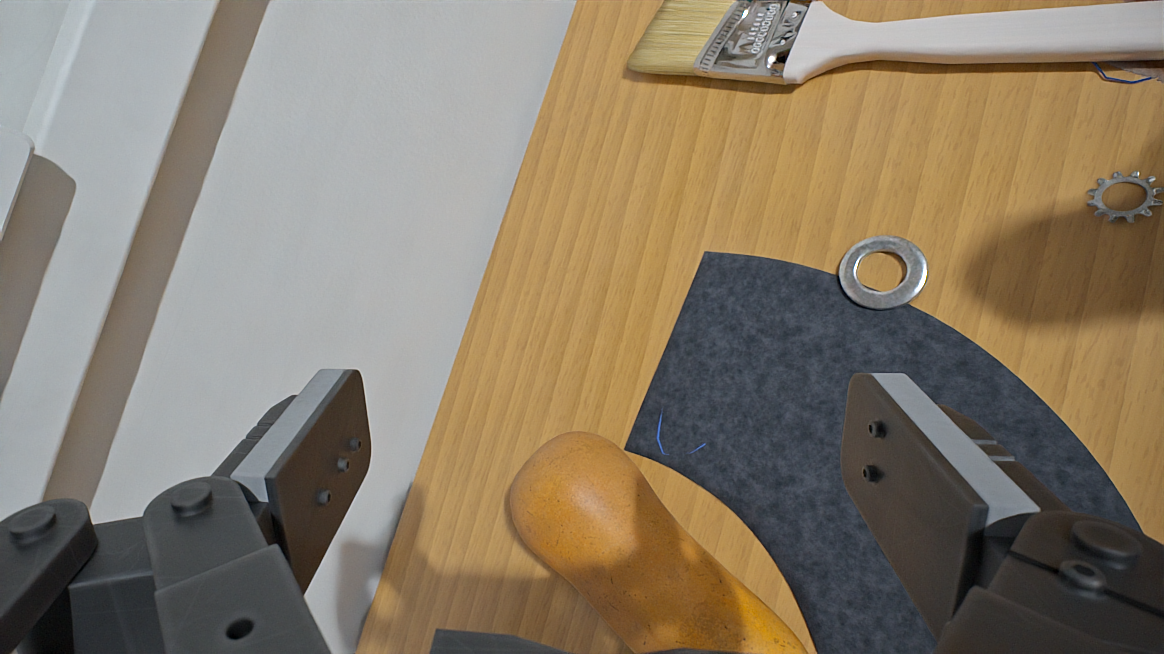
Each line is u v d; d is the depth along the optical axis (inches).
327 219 12.79
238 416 12.36
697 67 12.67
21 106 9.00
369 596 15.83
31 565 2.99
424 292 14.96
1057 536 2.70
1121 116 8.86
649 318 12.61
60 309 8.95
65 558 3.10
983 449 3.61
